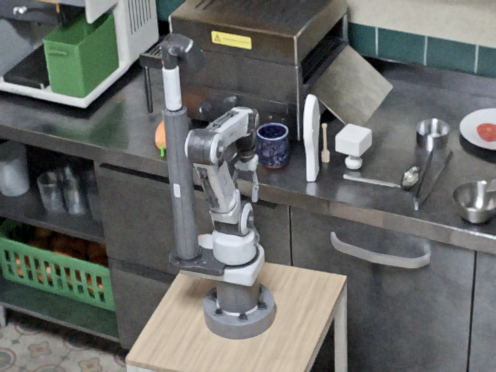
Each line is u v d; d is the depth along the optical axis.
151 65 3.354
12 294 3.996
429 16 3.391
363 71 3.328
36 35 3.719
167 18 3.813
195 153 2.487
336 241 3.094
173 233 3.394
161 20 3.804
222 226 2.733
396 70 3.510
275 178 3.141
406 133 3.284
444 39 3.405
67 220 3.706
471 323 3.099
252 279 2.770
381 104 3.417
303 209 3.132
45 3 3.401
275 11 3.178
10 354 4.002
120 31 3.561
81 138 3.359
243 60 3.164
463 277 3.012
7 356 3.995
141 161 3.275
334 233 3.122
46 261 3.909
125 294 3.624
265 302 2.873
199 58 2.544
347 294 3.219
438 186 3.069
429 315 3.128
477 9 3.310
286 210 3.160
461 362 3.163
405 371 3.271
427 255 3.024
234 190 2.666
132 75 3.640
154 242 3.448
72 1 3.438
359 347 3.302
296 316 2.909
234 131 2.617
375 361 3.302
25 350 4.015
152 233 3.433
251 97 3.207
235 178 2.848
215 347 2.834
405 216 2.972
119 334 3.736
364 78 3.314
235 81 3.213
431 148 3.142
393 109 3.391
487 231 2.902
